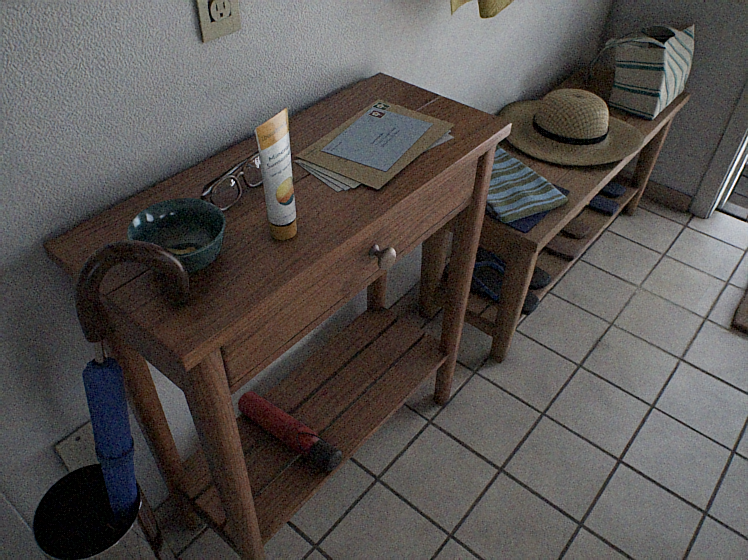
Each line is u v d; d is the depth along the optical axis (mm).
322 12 1008
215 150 965
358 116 1032
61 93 734
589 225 1914
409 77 1288
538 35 1675
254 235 804
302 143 973
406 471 1420
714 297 1863
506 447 1471
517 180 1460
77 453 1022
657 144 1950
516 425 1517
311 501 1361
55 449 988
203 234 780
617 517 1347
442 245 1584
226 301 714
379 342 1440
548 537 1312
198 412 771
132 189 877
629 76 1701
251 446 1237
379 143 967
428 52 1300
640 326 1769
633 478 1417
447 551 1286
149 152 871
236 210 842
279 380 1439
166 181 890
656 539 1312
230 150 954
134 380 954
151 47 799
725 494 1392
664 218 2150
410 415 1532
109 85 778
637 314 1804
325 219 831
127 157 846
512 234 1355
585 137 1570
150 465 1202
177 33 819
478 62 1486
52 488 907
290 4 948
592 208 1972
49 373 910
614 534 1319
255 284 736
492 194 1414
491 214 1390
